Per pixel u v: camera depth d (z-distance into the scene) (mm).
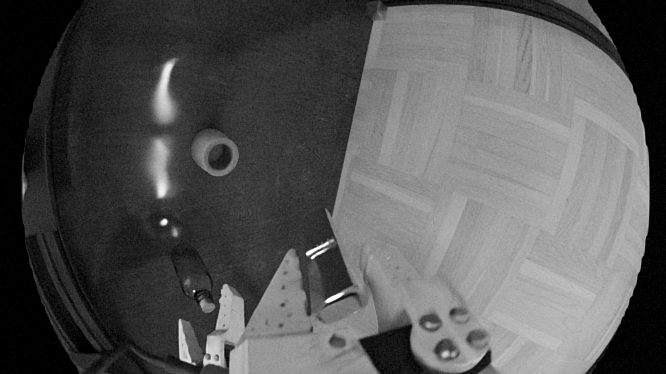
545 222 201
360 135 389
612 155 114
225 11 174
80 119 104
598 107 121
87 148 121
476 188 266
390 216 365
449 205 296
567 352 136
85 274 133
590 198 150
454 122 276
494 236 252
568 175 174
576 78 138
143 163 177
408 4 279
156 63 150
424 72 293
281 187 335
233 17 184
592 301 127
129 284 188
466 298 281
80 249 128
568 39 125
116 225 166
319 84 313
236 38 200
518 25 177
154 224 205
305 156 347
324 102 333
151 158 183
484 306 260
